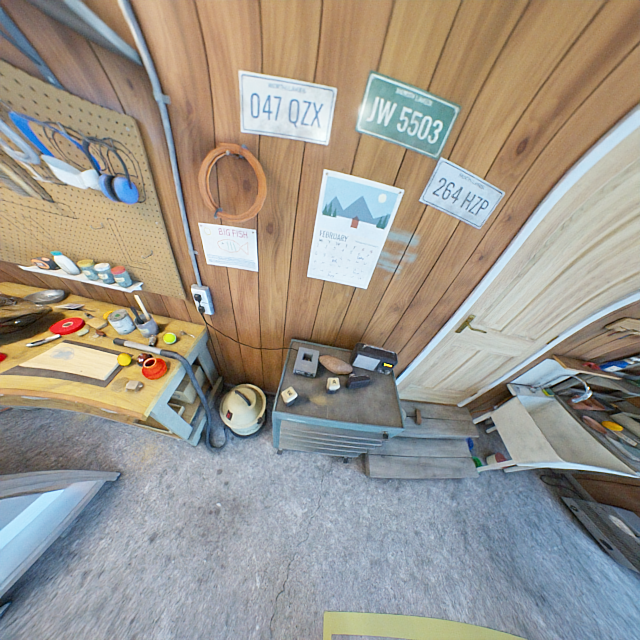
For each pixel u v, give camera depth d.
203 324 1.161
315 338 1.167
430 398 1.638
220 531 0.984
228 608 0.809
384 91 0.440
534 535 1.264
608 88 0.417
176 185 0.615
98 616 0.772
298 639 0.797
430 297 0.903
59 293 1.035
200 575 0.852
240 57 0.411
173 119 0.497
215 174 0.608
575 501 1.427
